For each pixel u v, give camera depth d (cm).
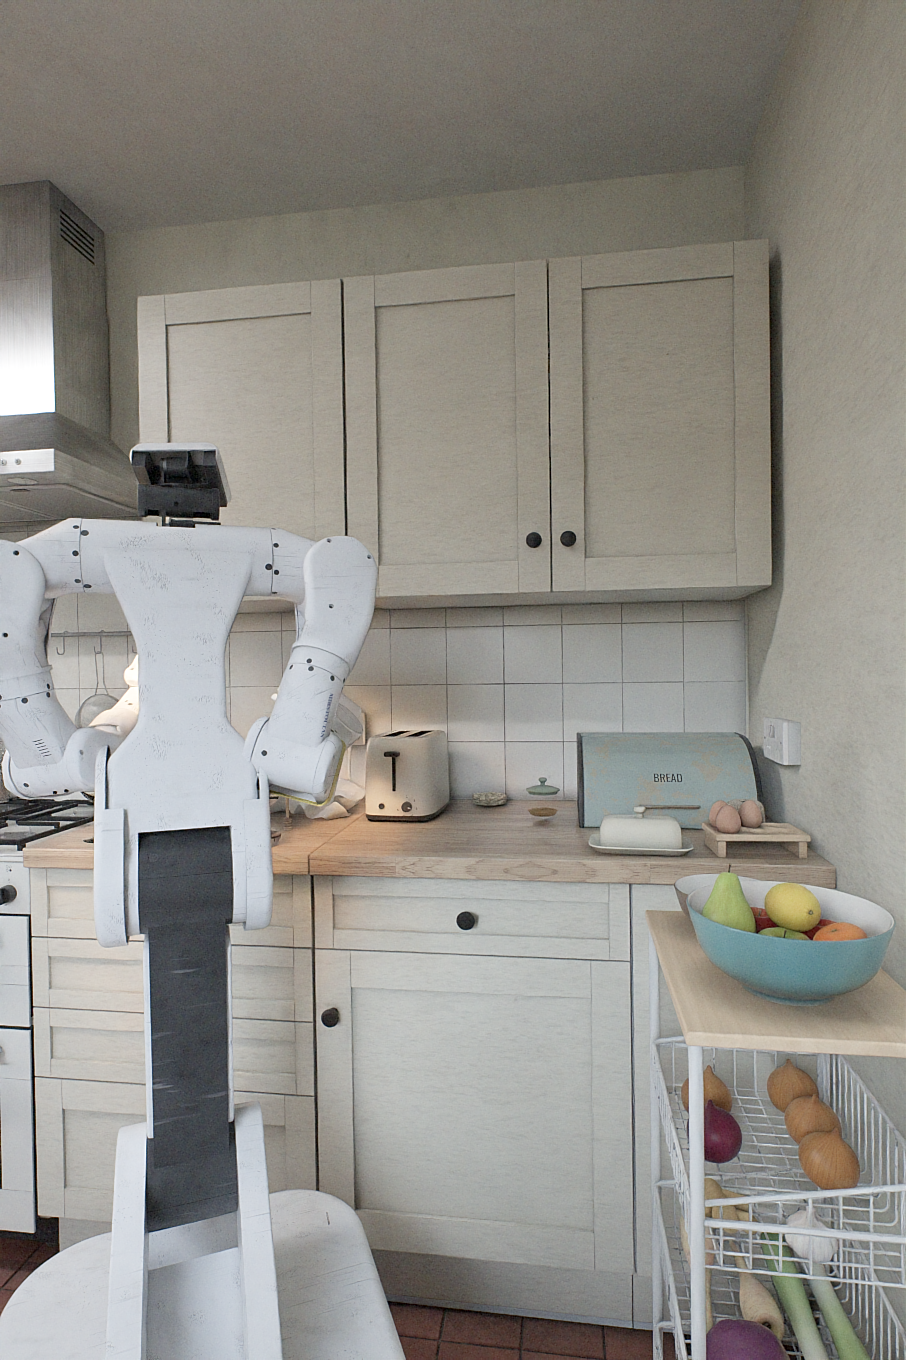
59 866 150.0
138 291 211.8
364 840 153.5
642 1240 136.4
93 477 176.3
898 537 103.9
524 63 155.1
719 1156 102.1
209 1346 96.5
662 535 160.7
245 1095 147.2
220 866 99.7
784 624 158.0
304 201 199.7
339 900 144.6
